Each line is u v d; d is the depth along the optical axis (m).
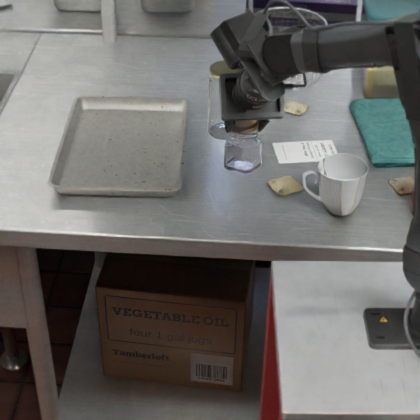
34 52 1.989
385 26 1.005
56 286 2.678
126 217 1.492
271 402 1.504
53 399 1.798
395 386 1.142
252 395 2.050
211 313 1.910
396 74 1.023
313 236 1.453
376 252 1.431
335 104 1.806
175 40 2.040
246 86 1.255
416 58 0.987
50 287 2.675
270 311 1.370
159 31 2.079
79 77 1.893
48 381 1.759
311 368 1.168
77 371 2.107
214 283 1.922
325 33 1.116
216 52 1.992
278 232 1.461
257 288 2.353
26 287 1.597
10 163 1.623
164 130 1.716
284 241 1.442
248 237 1.450
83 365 2.123
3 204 1.520
